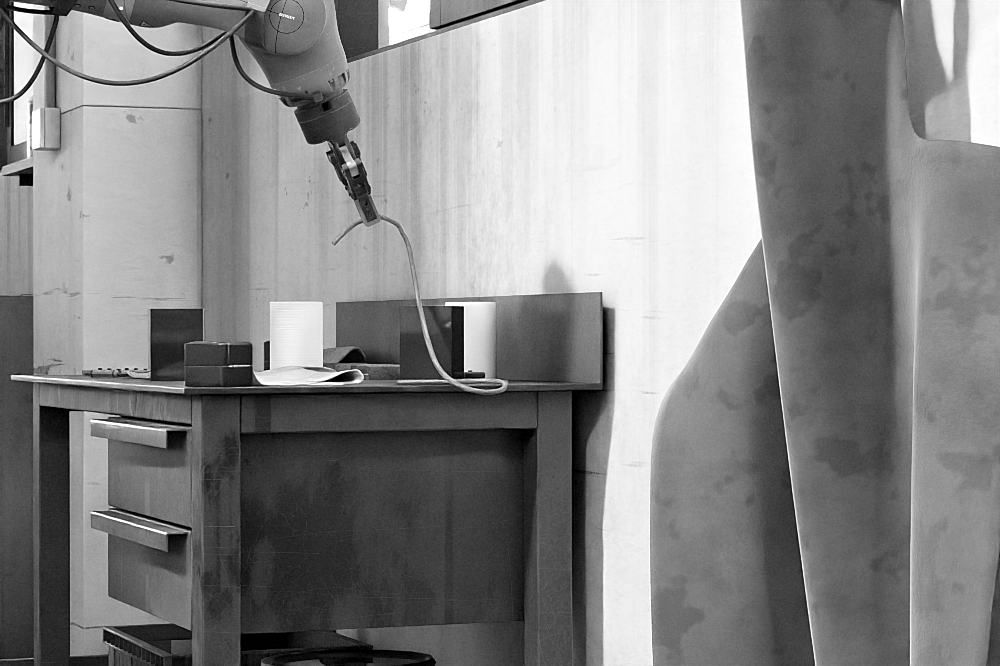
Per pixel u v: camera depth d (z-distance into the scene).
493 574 3.321
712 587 2.173
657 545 2.192
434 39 3.930
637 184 3.238
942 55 2.094
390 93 4.121
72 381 3.670
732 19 2.991
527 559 3.320
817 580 2.067
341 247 4.357
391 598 3.268
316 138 3.210
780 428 2.165
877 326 2.066
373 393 3.205
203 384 3.131
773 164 2.032
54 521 4.048
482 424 3.260
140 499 3.414
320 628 3.232
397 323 4.019
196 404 3.144
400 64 4.076
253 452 3.199
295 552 3.219
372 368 3.595
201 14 3.107
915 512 1.969
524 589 3.330
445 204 3.885
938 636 1.937
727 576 2.168
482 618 3.315
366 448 3.256
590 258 3.376
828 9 2.040
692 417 2.181
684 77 3.111
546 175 3.516
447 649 3.879
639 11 3.232
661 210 3.172
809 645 2.186
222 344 3.119
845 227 2.054
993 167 1.961
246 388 3.111
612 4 3.310
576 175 3.419
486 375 3.538
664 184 3.164
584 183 3.395
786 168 2.033
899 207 2.046
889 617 2.068
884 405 2.067
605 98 3.331
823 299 2.047
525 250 3.587
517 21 3.614
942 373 1.954
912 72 2.138
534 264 3.556
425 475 3.286
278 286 4.703
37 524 4.052
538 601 3.289
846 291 2.055
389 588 3.267
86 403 3.720
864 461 2.063
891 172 2.051
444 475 3.295
